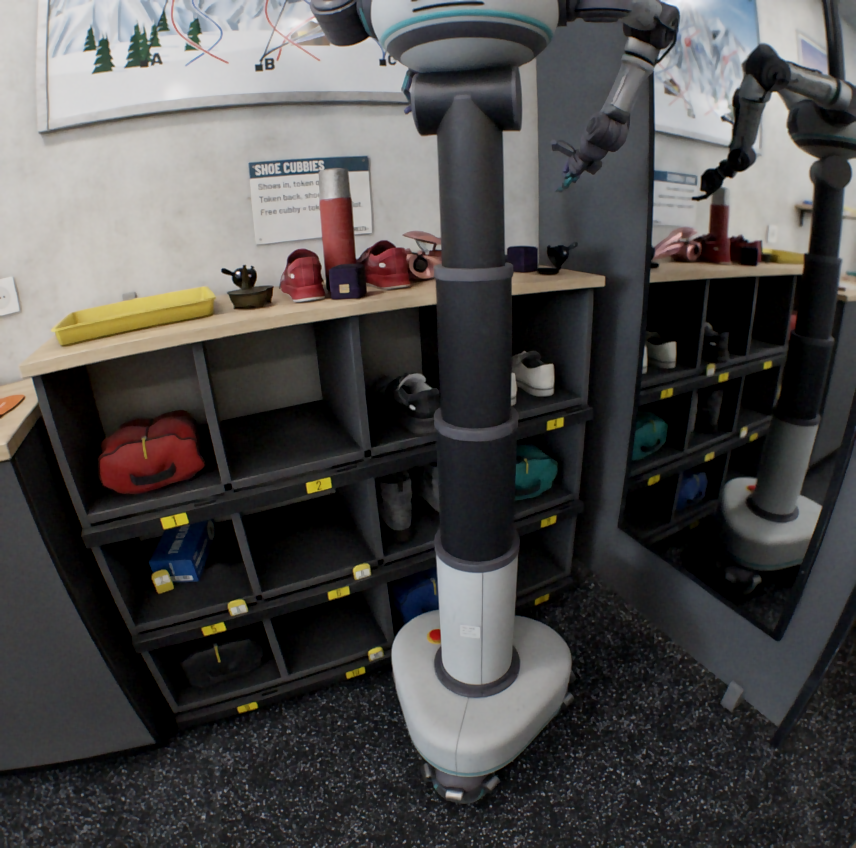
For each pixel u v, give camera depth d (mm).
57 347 762
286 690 1157
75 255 967
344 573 1140
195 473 952
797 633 915
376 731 1144
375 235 1281
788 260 796
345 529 1282
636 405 1252
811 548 856
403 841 875
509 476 808
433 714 924
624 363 1281
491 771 893
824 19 564
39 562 736
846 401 750
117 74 856
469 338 707
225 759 1044
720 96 813
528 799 957
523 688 973
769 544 950
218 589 1065
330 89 1082
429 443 1512
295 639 1290
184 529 1172
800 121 688
